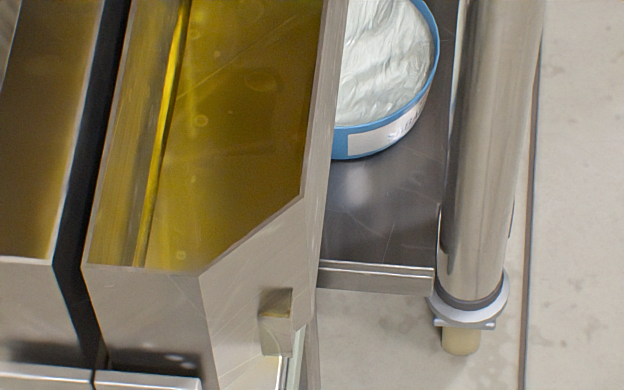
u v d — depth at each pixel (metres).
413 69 0.948
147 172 0.334
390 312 1.103
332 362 1.087
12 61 0.238
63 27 0.267
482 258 0.917
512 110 0.787
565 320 1.097
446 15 1.011
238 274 0.292
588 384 1.075
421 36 0.959
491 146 0.812
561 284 1.110
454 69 0.785
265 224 0.286
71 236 0.285
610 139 1.163
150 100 0.331
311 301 0.327
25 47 0.244
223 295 0.293
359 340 1.094
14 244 0.247
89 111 0.292
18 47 0.240
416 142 0.968
